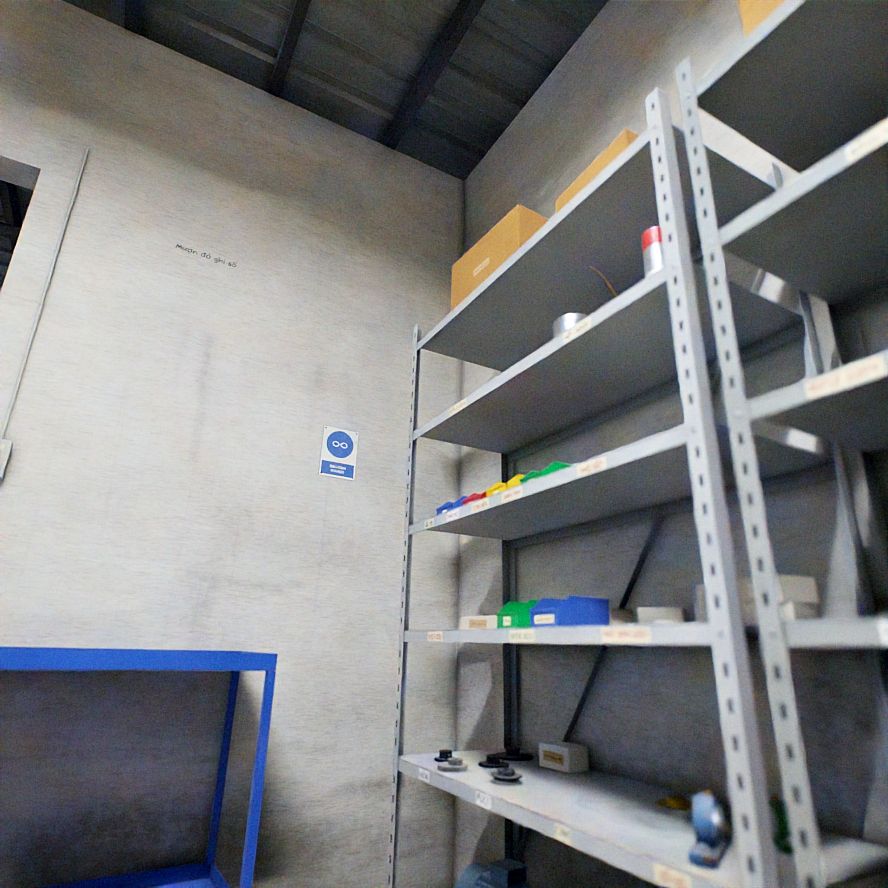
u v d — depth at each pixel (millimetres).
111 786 1734
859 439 1092
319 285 2583
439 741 2261
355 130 3109
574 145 2341
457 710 2319
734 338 986
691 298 1108
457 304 2066
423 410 2665
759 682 1294
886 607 1110
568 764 1590
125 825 1724
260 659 1590
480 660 2244
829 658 1180
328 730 2075
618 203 1499
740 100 1213
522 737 1951
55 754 1693
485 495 1744
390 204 2922
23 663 1328
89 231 2161
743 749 843
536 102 2683
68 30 2347
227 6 2499
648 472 1324
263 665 1590
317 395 2427
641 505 1622
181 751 1843
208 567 2034
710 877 866
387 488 2463
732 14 1731
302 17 2412
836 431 1056
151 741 1813
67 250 2104
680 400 1633
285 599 2130
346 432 2440
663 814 1197
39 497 1851
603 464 1210
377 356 2627
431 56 2643
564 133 2423
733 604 917
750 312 1311
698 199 1114
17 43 2230
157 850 1744
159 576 1953
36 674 1723
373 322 2669
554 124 2506
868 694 1109
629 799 1313
